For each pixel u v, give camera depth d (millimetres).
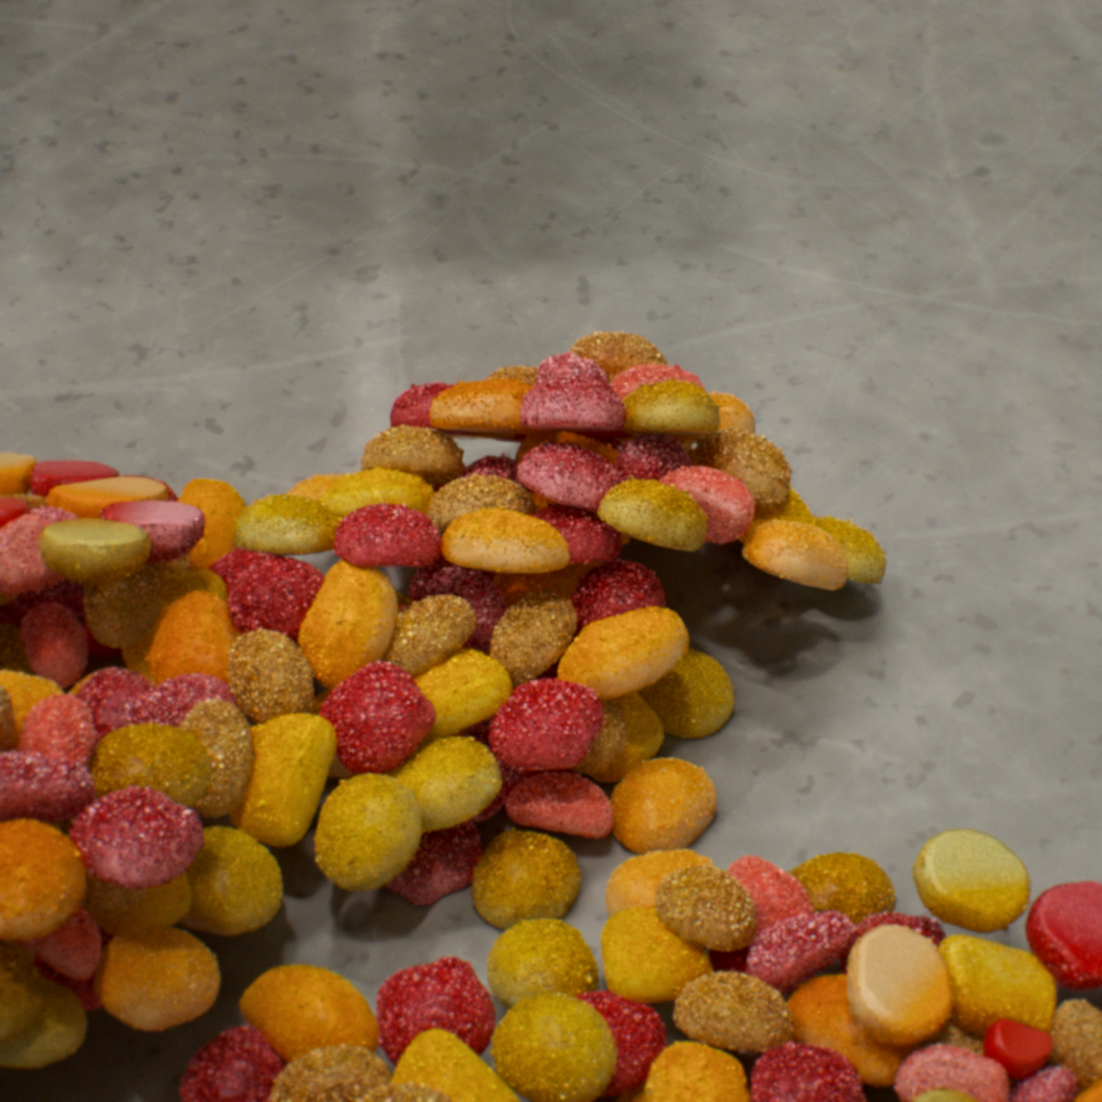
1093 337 765
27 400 738
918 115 848
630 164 825
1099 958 570
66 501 654
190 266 784
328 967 593
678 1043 553
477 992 554
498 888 598
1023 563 694
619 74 863
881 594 685
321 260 787
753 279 783
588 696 605
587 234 798
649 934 571
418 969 558
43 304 770
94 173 819
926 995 548
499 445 726
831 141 837
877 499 712
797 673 664
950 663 667
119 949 538
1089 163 831
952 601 684
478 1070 535
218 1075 547
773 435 731
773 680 662
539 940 578
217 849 569
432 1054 536
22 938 503
